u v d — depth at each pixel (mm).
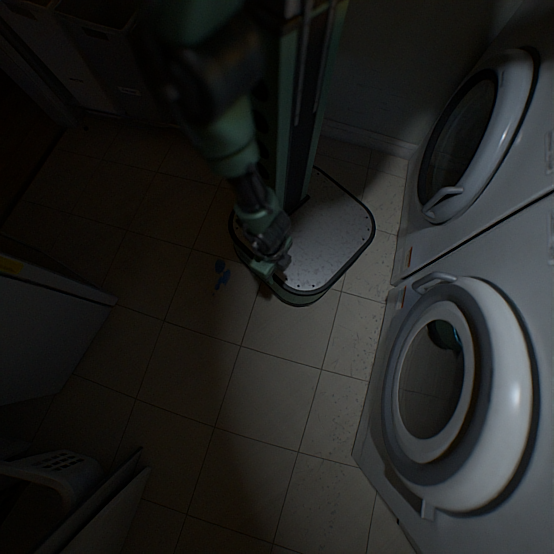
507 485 389
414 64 949
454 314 580
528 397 376
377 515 939
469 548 414
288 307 1163
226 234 1250
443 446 477
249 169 360
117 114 1229
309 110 574
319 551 905
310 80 493
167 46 203
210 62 214
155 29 191
